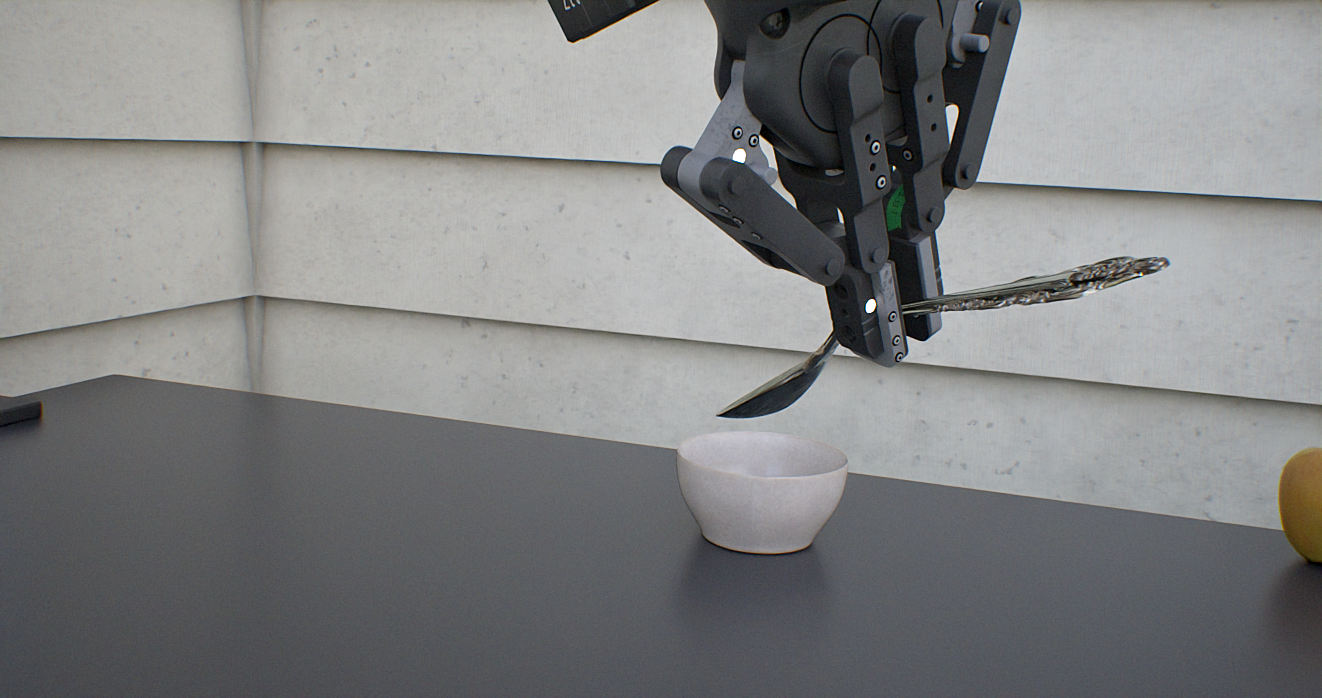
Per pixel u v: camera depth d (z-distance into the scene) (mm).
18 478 725
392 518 684
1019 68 1035
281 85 1273
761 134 327
